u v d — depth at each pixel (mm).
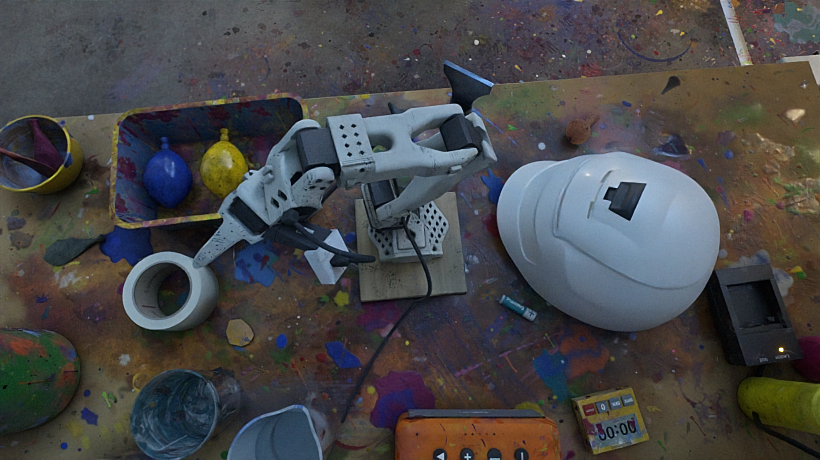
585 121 596
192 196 582
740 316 531
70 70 1608
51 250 562
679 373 528
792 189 588
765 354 503
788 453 505
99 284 554
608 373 528
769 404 475
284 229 340
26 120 555
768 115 617
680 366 530
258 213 343
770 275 526
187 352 533
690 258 418
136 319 494
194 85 1593
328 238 341
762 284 537
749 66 637
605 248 430
